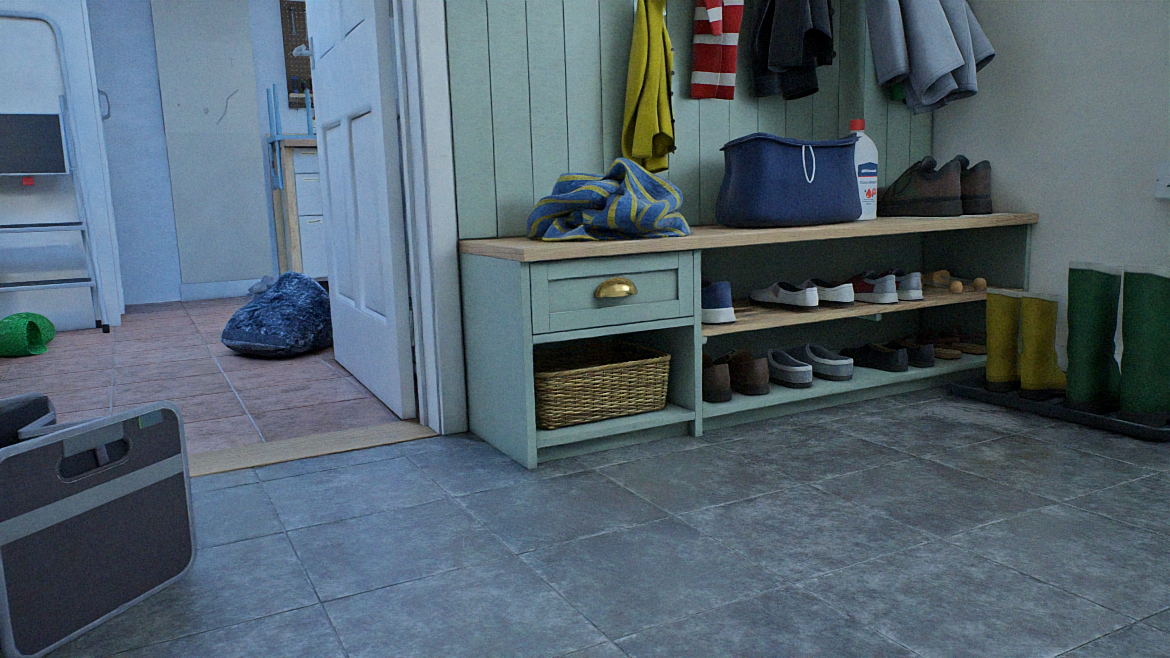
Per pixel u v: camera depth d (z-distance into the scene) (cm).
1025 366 216.7
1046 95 235.4
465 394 207.9
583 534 143.9
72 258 392.7
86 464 116.8
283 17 506.3
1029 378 216.3
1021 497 154.4
